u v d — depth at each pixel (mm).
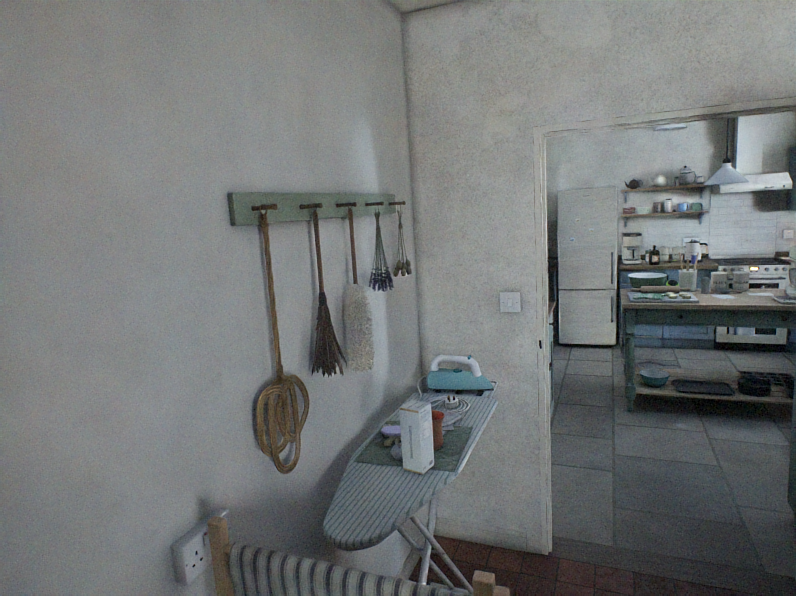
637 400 4308
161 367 1081
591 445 3576
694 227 5877
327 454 1717
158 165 1073
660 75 1989
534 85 2162
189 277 1153
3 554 800
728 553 2431
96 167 944
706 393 3891
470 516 2614
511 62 2181
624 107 2053
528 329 2344
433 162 2378
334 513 1367
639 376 4370
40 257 851
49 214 865
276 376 1379
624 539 2576
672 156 5847
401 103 2317
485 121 2261
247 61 1335
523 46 2153
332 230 1745
